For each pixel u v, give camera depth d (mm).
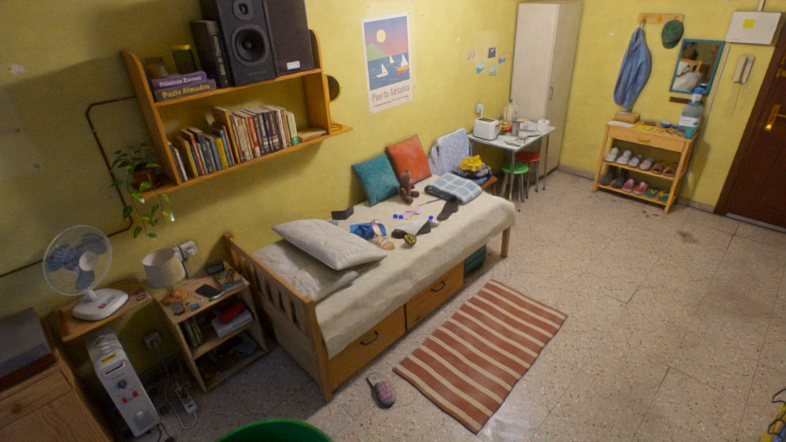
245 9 2089
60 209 1998
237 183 2628
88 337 2178
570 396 2411
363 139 3279
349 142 3185
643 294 3135
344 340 2352
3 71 1699
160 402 2489
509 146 3935
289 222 2745
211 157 2239
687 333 2782
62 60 1824
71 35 1819
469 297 3194
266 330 2979
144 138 2164
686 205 4255
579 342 2760
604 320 2922
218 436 2285
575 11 4167
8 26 1667
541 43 4157
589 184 4777
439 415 2344
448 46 3643
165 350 2640
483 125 4058
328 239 2545
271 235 2945
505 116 4567
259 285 2654
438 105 3807
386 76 3235
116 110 2034
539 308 3043
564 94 4607
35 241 1966
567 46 4287
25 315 2031
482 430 2255
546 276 3372
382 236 2781
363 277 2521
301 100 2765
